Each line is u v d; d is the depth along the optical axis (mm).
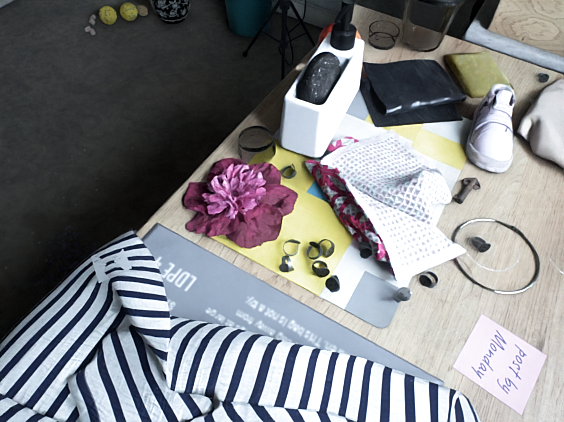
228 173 559
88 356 443
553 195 605
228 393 406
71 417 411
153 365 420
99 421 405
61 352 441
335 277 505
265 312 486
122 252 497
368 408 407
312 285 506
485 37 847
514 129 680
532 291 516
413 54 784
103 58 1938
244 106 1794
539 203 595
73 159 1587
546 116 646
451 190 599
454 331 483
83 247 1377
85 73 1872
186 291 497
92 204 1475
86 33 2042
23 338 448
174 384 400
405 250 510
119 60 1935
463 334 482
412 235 519
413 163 620
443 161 630
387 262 528
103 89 1817
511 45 834
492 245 552
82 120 1706
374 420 402
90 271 483
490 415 434
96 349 448
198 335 429
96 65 1907
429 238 520
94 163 1580
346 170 588
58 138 1645
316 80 558
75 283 483
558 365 466
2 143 1618
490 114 628
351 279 513
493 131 615
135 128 1693
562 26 782
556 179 622
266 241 524
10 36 2004
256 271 516
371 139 639
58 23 2080
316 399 406
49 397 419
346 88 622
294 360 409
